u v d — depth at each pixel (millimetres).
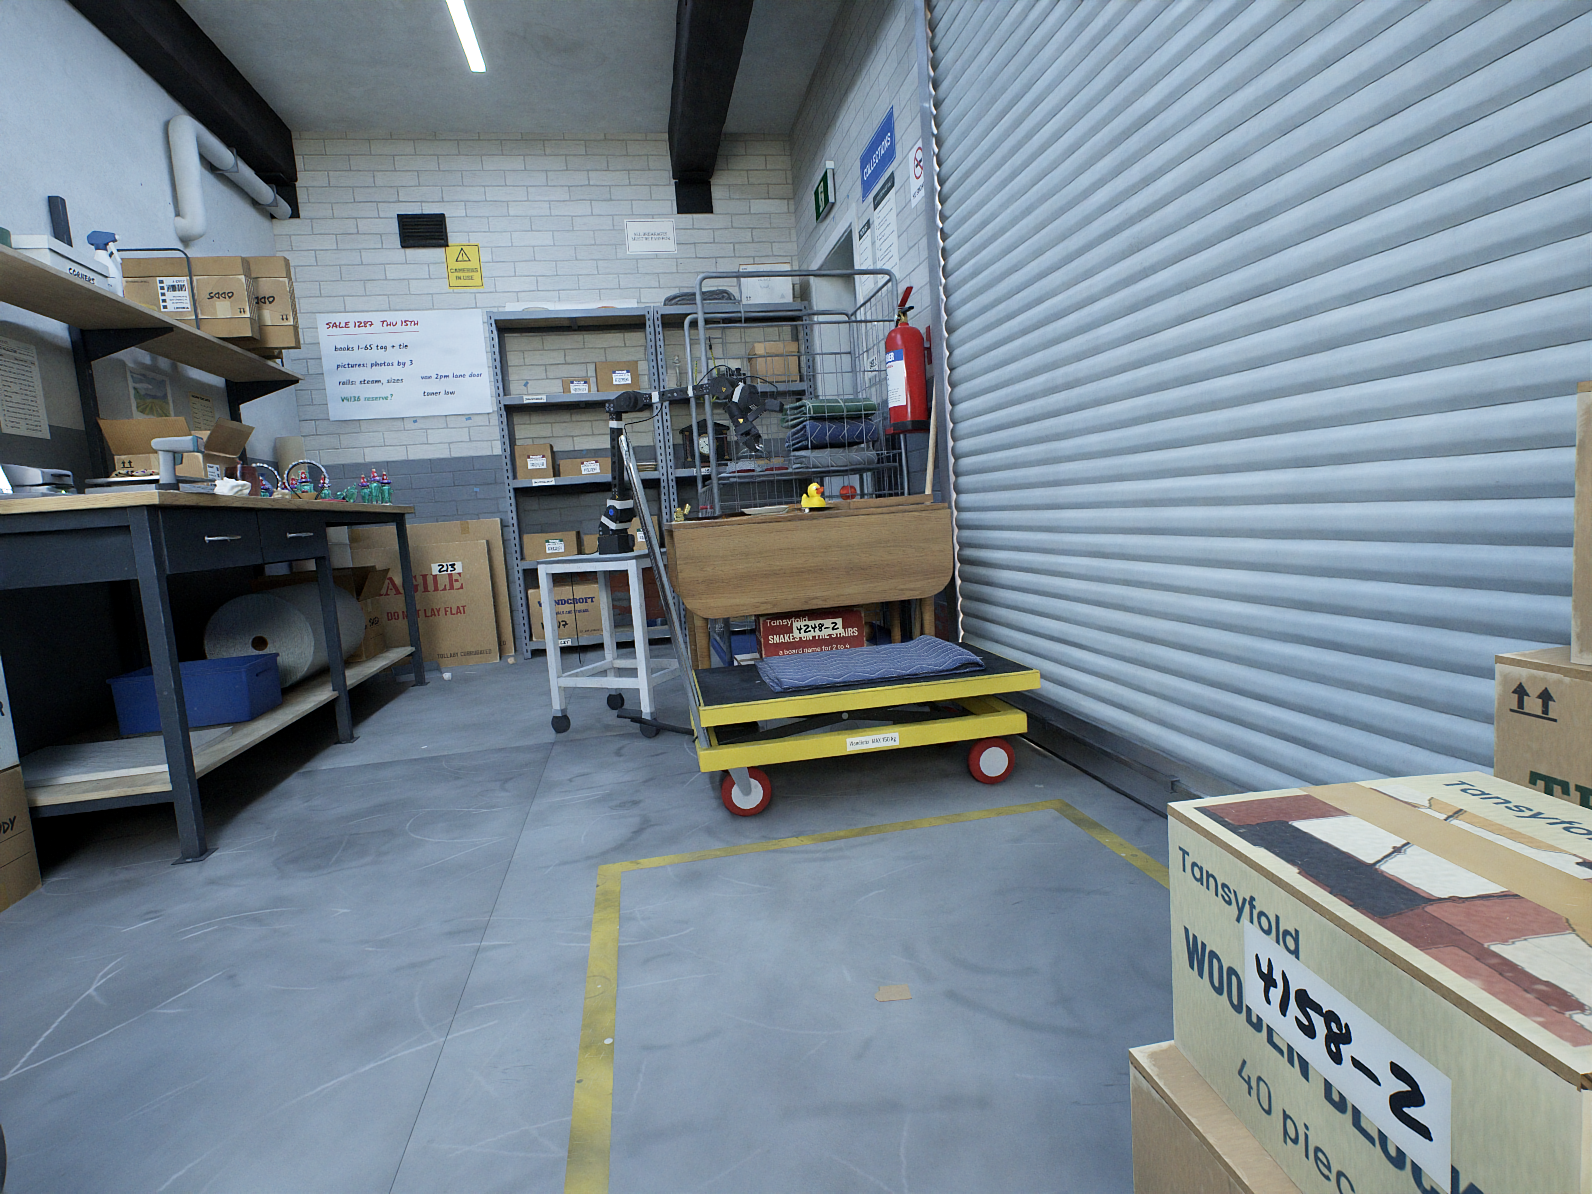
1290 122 1347
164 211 3562
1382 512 1245
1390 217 1187
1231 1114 590
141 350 3293
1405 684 1231
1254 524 1502
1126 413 1854
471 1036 1248
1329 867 523
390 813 2288
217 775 2809
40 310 2623
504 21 3810
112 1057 1263
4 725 1881
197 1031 1315
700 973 1373
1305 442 1372
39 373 2701
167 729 2015
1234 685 1593
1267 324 1436
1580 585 651
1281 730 1484
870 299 3622
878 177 3548
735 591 2482
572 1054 1188
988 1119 1005
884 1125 1008
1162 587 1792
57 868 2063
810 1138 996
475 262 4903
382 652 4082
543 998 1334
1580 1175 339
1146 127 1706
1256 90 1405
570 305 4903
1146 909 1471
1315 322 1335
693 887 1693
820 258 4614
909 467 3510
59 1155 1062
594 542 4906
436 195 4835
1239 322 1492
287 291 3406
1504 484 1066
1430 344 1145
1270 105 1392
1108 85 1813
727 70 3844
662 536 5247
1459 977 403
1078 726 2187
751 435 2666
